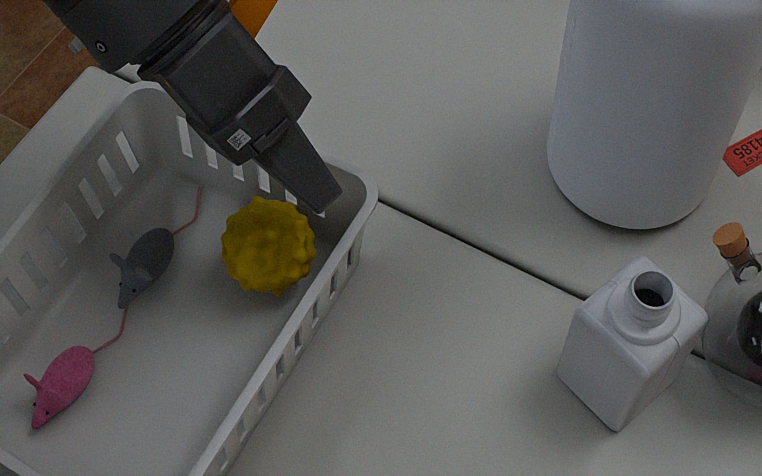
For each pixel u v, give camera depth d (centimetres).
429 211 71.4
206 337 66.7
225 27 52.0
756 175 71.9
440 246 69.8
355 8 81.8
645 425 62.4
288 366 63.2
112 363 65.9
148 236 67.8
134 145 70.4
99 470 62.1
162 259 67.5
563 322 66.4
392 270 69.0
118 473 61.9
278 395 64.6
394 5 81.8
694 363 64.5
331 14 81.6
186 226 70.6
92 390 65.0
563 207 71.1
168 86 53.7
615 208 67.4
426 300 67.7
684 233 69.6
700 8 51.1
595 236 69.8
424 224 71.1
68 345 66.7
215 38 52.0
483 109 75.9
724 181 71.7
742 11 51.2
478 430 62.8
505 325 66.5
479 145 74.2
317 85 77.7
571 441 62.1
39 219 63.8
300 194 58.0
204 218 71.6
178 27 52.4
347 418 63.6
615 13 53.9
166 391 64.8
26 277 64.6
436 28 80.3
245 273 63.9
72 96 78.3
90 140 65.8
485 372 64.8
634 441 61.9
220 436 54.8
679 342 55.4
